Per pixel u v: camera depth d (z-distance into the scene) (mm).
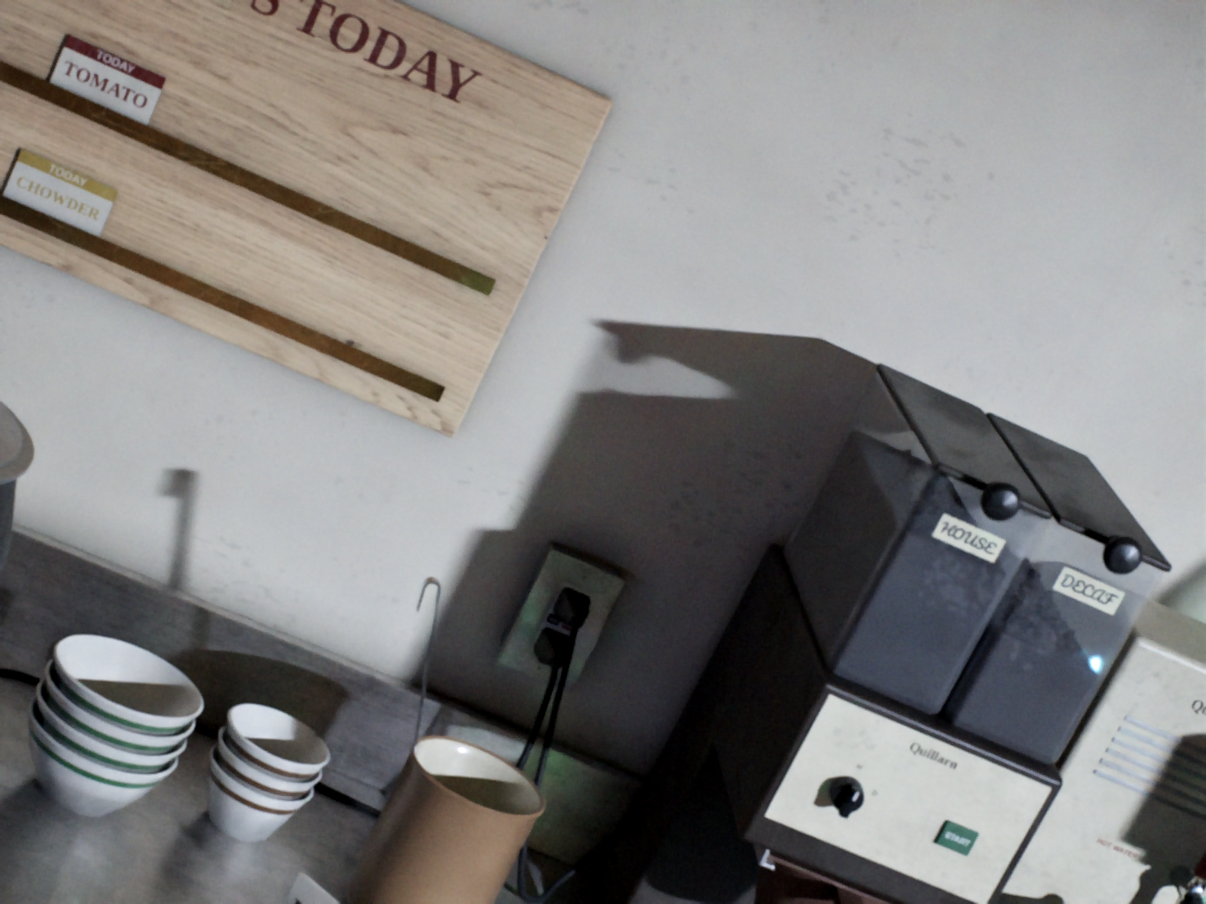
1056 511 2323
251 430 2624
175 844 2419
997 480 2324
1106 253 2624
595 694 2740
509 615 2705
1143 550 2334
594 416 2643
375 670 2715
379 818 2449
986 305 2633
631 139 2555
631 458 2659
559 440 2648
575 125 2527
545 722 2746
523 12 2509
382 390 2599
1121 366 2663
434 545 2675
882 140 2572
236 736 2445
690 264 2599
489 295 2575
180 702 2427
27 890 2228
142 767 2360
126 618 2641
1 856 2260
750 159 2569
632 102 2544
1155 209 2612
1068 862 2607
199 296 2546
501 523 2672
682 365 2632
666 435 2654
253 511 2651
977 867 2392
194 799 2516
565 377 2628
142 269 2534
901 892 2396
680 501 2678
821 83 2550
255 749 2434
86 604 2634
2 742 2446
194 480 2636
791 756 2346
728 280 2607
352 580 2682
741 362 2635
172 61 2482
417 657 2713
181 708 2421
